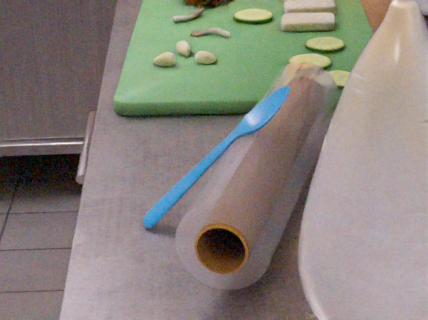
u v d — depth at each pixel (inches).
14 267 99.64
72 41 104.47
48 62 105.23
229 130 40.20
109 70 46.90
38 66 105.36
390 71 23.35
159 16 52.26
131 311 28.72
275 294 29.33
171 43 48.24
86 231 33.05
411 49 23.31
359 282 24.09
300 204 34.35
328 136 24.85
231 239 30.93
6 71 105.46
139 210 34.28
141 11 53.16
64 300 29.33
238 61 45.68
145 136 39.90
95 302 29.19
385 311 24.09
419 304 23.95
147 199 35.00
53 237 104.95
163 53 45.32
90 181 36.40
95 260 31.35
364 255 23.92
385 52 23.48
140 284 30.02
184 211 34.13
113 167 37.41
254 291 29.50
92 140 39.70
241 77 43.81
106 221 33.63
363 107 23.70
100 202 34.89
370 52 23.80
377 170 23.57
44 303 93.62
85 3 103.01
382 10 54.26
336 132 24.43
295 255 31.30
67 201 112.27
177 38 48.90
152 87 43.02
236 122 40.91
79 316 28.55
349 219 24.05
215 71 44.58
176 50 46.80
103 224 33.45
